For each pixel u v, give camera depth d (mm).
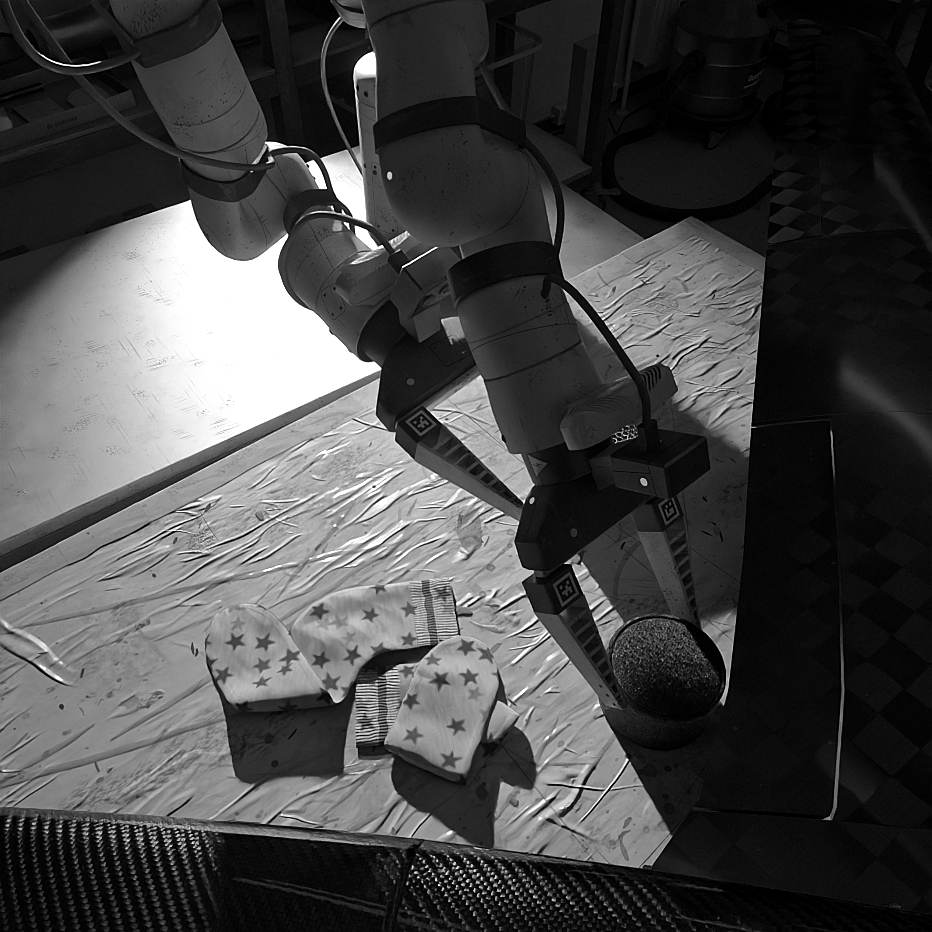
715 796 480
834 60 1012
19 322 930
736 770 486
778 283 767
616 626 667
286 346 913
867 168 849
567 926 374
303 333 927
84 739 600
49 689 624
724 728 506
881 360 669
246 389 868
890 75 971
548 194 1122
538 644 655
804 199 840
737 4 2573
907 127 893
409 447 623
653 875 399
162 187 2071
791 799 466
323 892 394
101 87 1504
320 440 793
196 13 551
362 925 382
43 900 404
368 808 571
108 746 597
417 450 617
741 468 779
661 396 515
